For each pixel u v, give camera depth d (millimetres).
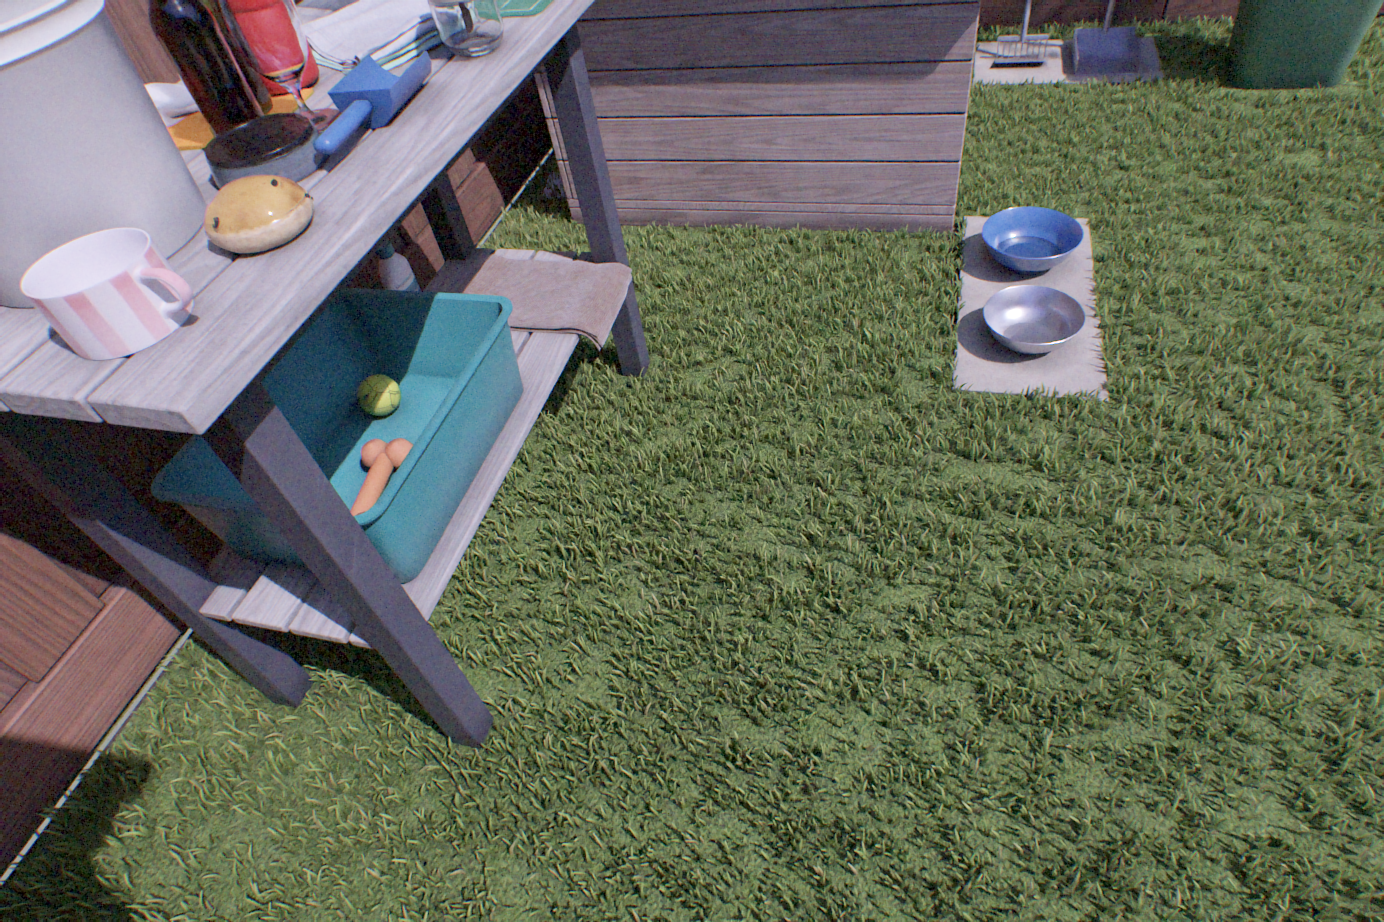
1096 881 968
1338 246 1704
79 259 659
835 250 1928
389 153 834
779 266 1926
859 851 1004
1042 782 1053
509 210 2328
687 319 1830
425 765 1179
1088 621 1177
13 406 642
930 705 1123
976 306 1724
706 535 1402
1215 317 1611
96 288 598
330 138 801
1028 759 1075
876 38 1650
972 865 987
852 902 967
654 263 2004
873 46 1663
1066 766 1063
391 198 779
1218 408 1448
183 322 659
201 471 1071
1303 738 1048
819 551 1348
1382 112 2011
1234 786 1020
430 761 1182
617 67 1834
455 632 1331
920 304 1759
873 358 1635
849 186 1903
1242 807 1002
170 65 1284
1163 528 1273
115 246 666
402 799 1149
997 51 2513
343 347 1303
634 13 1737
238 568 1115
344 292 1267
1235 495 1292
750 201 2001
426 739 1195
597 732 1165
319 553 835
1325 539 1233
